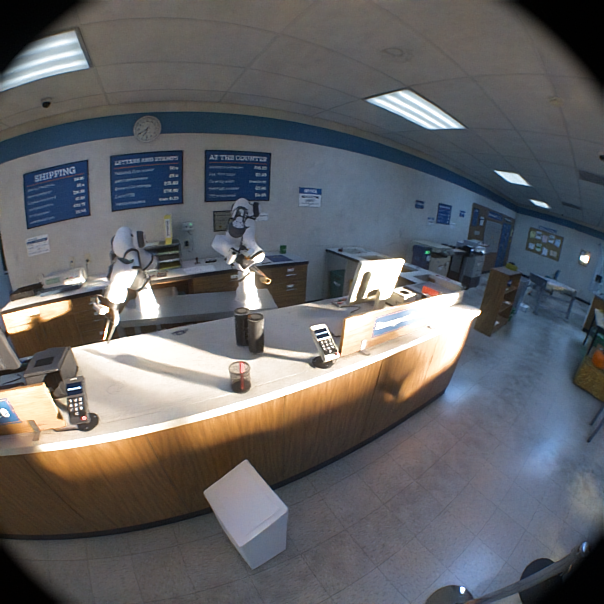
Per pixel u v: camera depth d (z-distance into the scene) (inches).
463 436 69.69
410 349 58.93
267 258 119.10
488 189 224.72
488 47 28.27
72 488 27.70
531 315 167.51
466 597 24.67
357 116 105.35
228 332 54.92
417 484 56.18
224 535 43.36
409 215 173.78
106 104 65.49
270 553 37.28
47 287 73.23
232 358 46.49
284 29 38.71
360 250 151.24
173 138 87.66
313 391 46.37
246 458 45.07
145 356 44.47
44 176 64.11
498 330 140.45
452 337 71.03
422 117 88.65
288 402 44.20
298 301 124.65
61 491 26.58
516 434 66.27
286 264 113.07
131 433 29.17
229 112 93.64
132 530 38.50
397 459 64.47
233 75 64.19
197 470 40.09
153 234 100.48
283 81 70.89
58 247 79.09
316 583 34.36
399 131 119.16
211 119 91.52
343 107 94.92
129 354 44.41
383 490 55.62
